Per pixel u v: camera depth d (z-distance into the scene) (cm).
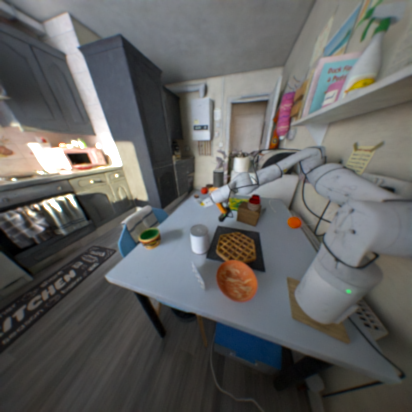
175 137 263.5
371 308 39.7
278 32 139.0
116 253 141.7
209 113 233.4
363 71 40.9
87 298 99.9
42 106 124.3
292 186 101.3
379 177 39.0
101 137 171.3
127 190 199.2
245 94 226.7
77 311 92.1
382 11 36.0
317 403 54.7
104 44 118.6
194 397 60.2
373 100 35.6
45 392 61.8
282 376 54.9
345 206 22.6
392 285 35.3
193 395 60.7
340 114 51.9
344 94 45.1
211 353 72.6
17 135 129.0
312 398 57.7
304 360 41.9
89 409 57.7
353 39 60.6
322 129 73.8
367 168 46.3
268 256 50.2
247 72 212.6
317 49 95.2
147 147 160.2
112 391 61.9
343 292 24.1
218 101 242.7
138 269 45.4
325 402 52.3
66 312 91.6
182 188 265.2
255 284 35.6
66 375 66.3
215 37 144.7
